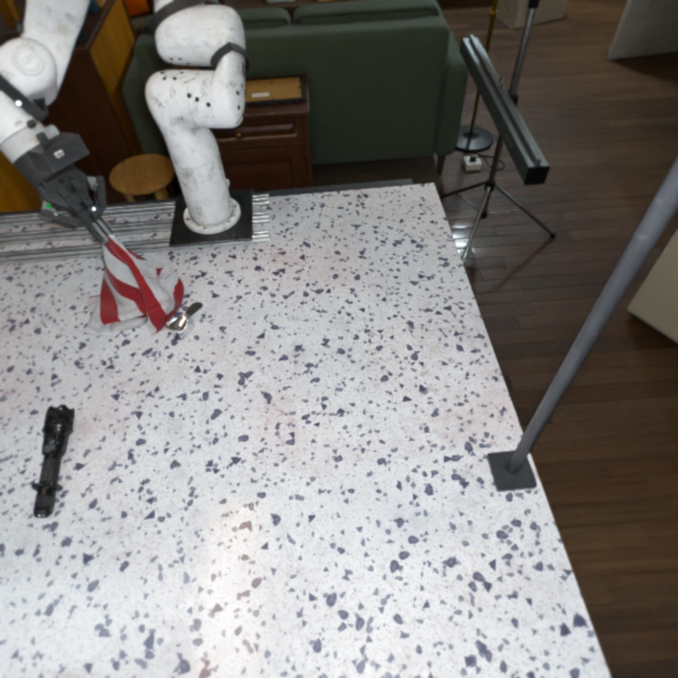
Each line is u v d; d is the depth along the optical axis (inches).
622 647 55.54
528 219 99.77
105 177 100.88
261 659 25.30
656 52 139.82
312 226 45.54
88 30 86.13
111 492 30.83
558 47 145.35
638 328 82.37
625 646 55.59
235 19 35.00
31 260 43.43
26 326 39.21
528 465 30.61
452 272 41.47
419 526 29.04
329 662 25.14
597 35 149.30
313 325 38.44
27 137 31.22
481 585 27.07
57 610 26.94
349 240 44.24
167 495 30.60
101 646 25.86
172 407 34.37
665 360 78.41
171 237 43.58
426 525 29.07
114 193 103.88
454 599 26.69
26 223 46.55
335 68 88.61
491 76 75.41
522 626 25.85
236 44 34.85
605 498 65.55
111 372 36.31
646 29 134.33
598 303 18.76
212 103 35.15
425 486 30.48
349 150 101.13
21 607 27.09
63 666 25.39
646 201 102.05
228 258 43.28
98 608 26.94
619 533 62.84
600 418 72.62
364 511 29.66
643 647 55.49
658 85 130.29
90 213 34.95
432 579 27.31
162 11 34.61
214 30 34.44
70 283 41.96
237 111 36.04
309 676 24.81
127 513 30.00
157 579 27.72
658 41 137.48
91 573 28.02
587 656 25.00
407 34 85.47
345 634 25.85
